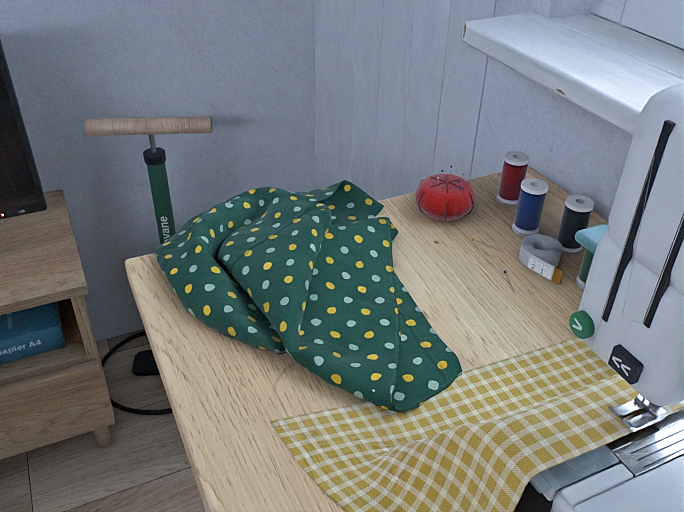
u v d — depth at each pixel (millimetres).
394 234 688
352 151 1389
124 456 1354
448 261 662
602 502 362
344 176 1457
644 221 306
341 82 1355
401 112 1157
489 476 391
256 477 458
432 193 704
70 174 1366
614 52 690
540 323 590
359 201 733
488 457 394
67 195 1388
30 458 1346
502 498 380
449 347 564
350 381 511
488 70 907
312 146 1579
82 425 1257
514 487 374
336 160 1477
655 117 289
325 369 519
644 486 370
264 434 487
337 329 571
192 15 1298
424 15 1019
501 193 746
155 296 611
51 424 1224
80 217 1427
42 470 1324
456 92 990
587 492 367
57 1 1185
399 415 503
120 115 1344
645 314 318
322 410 506
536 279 641
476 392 523
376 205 730
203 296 578
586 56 679
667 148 285
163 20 1280
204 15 1307
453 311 601
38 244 1169
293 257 589
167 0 1263
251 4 1335
